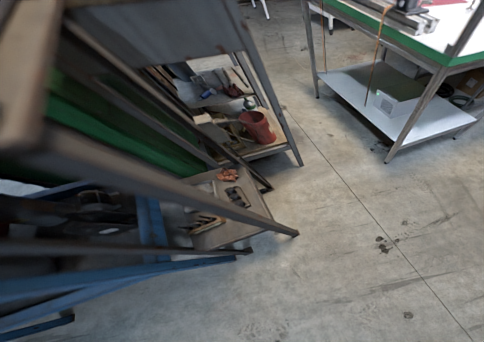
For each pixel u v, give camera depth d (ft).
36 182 2.058
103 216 1.859
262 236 3.213
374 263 3.008
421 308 2.702
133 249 1.293
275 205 3.513
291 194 3.635
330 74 4.465
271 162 4.029
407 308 2.701
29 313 1.532
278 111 2.325
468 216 3.435
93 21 1.135
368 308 2.697
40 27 0.731
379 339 2.519
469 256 3.076
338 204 3.535
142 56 1.369
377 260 3.031
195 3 1.223
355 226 3.319
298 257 3.044
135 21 1.198
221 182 2.414
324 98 5.182
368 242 3.177
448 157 4.145
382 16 1.905
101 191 2.134
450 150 4.250
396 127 3.557
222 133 1.818
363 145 4.304
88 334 2.518
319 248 3.119
